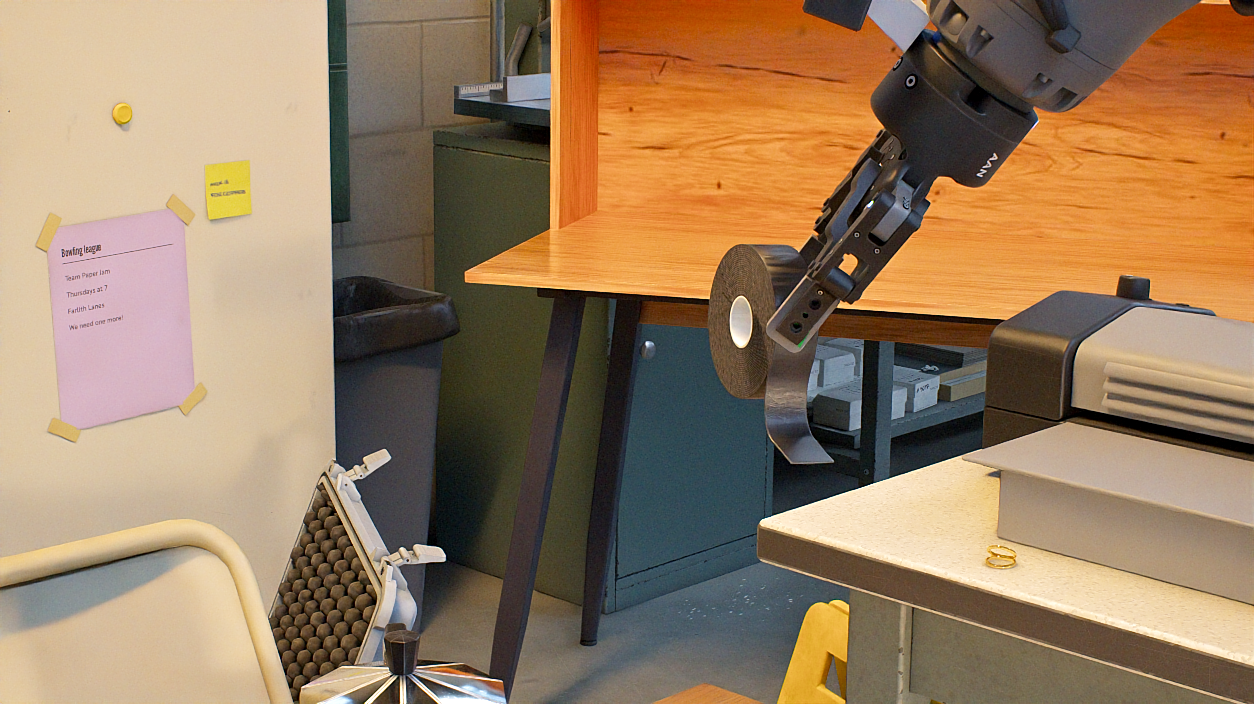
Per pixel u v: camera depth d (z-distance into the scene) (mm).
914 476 1648
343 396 3472
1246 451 1510
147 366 2974
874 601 1538
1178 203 3300
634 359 3504
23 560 1659
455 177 3947
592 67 3486
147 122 2912
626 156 3537
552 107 3341
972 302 2856
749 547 4114
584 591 3661
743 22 3434
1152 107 3281
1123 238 3335
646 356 3763
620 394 3516
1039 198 3359
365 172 4016
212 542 1767
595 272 3034
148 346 2970
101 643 1703
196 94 2962
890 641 1533
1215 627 1328
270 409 3145
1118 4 1023
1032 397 1609
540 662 3618
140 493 3003
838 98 3416
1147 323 1609
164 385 3000
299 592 2732
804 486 4656
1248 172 3261
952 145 1071
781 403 1139
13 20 2743
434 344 3592
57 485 2903
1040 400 1605
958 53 1067
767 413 1136
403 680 1057
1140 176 3308
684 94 3486
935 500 1587
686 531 3967
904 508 1566
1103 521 1436
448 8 4097
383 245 4077
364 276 3753
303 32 3077
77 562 1689
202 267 3017
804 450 1123
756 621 3825
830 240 1100
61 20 2792
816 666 2090
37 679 1664
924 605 1442
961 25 1053
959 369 4737
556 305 3114
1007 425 1629
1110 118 3302
